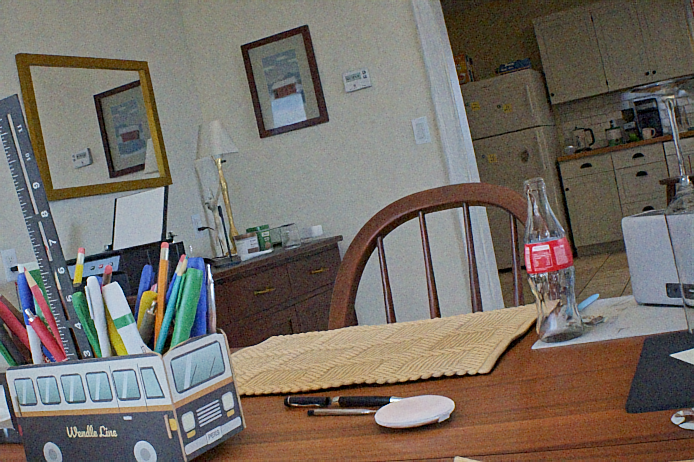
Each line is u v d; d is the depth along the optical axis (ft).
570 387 2.292
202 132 12.880
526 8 25.417
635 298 3.125
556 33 24.084
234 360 3.947
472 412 2.286
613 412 1.974
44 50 10.932
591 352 2.632
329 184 12.954
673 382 2.038
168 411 2.280
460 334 3.418
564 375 2.436
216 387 2.451
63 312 2.430
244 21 13.296
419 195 4.718
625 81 23.244
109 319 2.373
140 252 8.758
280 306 10.808
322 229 13.117
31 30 10.771
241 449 2.432
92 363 2.406
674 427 1.752
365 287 12.884
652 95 23.847
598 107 24.733
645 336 2.658
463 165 11.832
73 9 11.552
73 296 2.339
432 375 2.766
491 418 2.186
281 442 2.418
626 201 22.910
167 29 13.458
